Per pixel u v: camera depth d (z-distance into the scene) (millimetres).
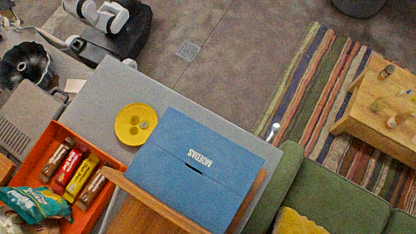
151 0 2405
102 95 739
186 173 487
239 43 2233
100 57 2027
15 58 1183
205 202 470
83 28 2348
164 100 727
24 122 770
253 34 2255
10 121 773
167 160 495
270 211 1277
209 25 2297
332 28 2250
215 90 2116
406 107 1574
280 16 2301
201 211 466
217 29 2281
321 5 2325
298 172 1501
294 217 1283
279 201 1298
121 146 694
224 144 500
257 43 2227
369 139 1816
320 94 2070
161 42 2265
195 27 2296
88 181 667
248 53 2202
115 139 701
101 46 2081
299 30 2253
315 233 1233
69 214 621
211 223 460
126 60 2016
